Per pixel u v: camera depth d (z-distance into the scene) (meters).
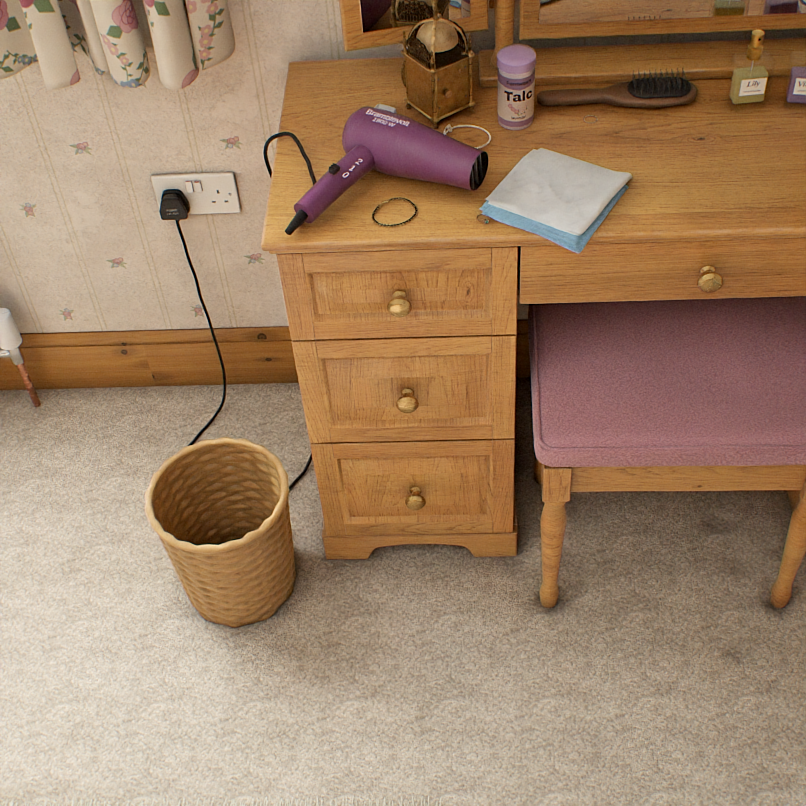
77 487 2.287
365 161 1.617
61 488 2.288
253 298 2.295
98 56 1.775
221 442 2.000
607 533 2.148
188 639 2.046
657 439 1.708
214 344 2.372
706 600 2.042
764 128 1.694
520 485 2.232
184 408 2.411
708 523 2.150
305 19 1.854
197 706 1.959
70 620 2.085
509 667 1.976
